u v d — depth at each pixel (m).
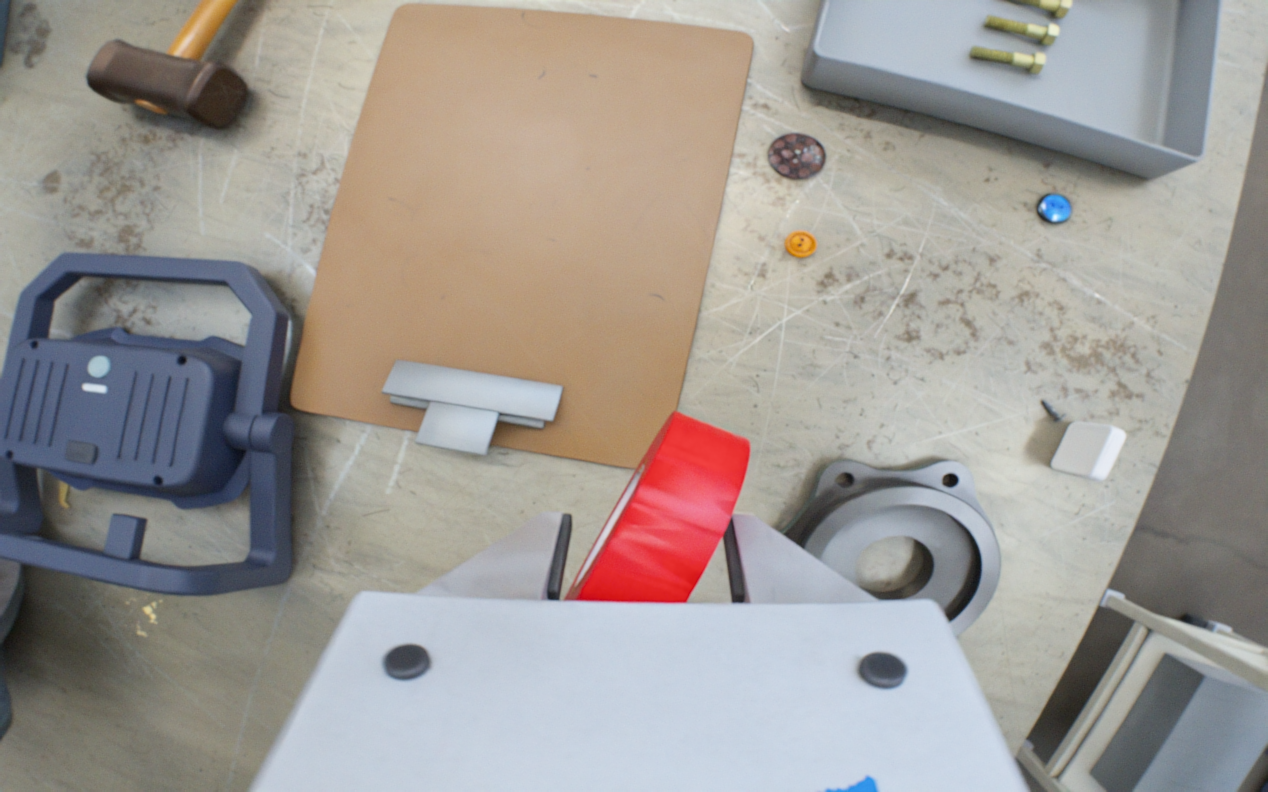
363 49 0.398
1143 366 0.365
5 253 0.421
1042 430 0.370
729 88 0.378
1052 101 0.364
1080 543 0.369
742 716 0.073
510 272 0.389
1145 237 0.363
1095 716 0.955
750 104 0.381
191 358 0.352
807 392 0.381
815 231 0.379
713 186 0.380
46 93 0.418
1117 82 0.360
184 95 0.360
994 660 0.373
